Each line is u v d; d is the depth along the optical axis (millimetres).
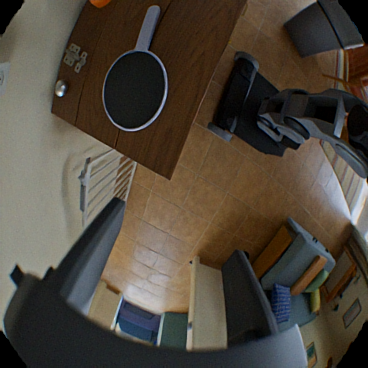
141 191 1338
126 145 305
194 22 196
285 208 1254
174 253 1593
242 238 1433
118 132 296
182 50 223
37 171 305
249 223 1354
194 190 1280
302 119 340
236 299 64
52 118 309
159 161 311
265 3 543
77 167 580
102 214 57
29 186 273
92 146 660
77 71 229
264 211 1289
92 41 211
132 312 2584
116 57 232
